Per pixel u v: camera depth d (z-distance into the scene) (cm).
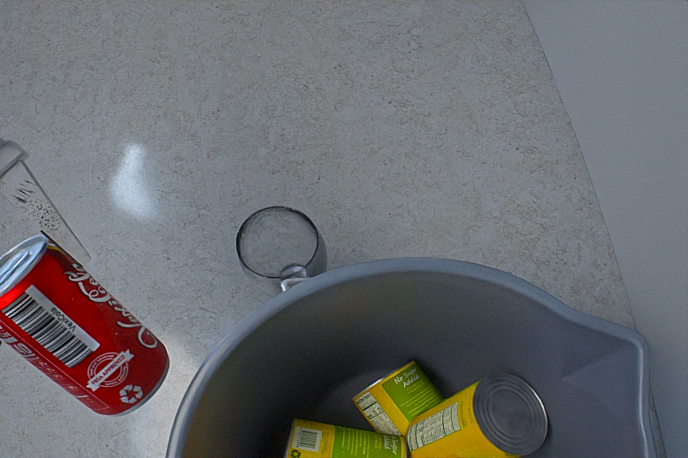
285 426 54.2
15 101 76.2
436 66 76.0
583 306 63.0
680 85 46.9
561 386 41.2
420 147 71.3
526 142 71.3
